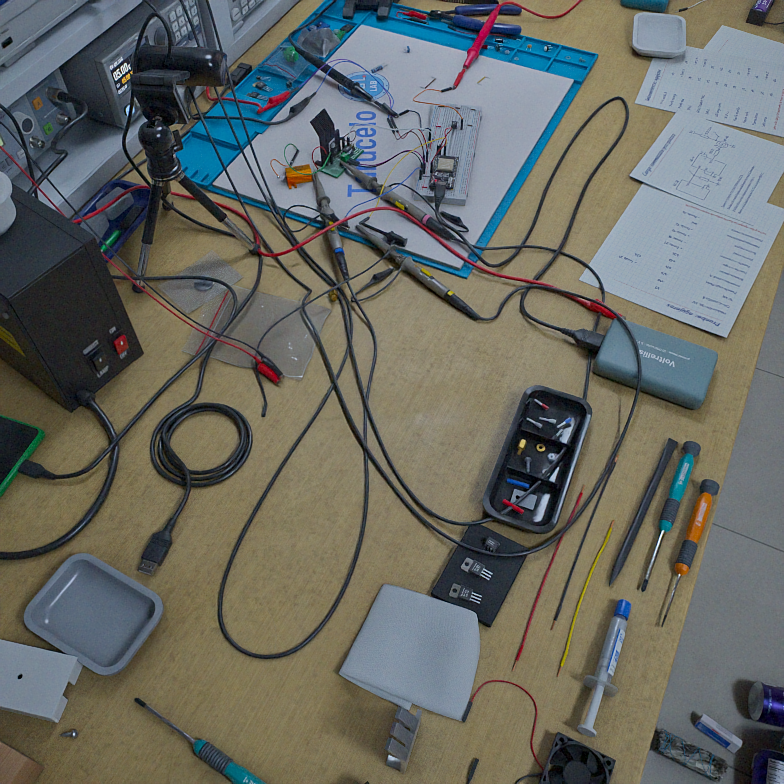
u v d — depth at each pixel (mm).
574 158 889
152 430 681
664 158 884
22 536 624
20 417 690
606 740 531
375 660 554
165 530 617
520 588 594
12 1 704
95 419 688
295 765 524
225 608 588
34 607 576
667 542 615
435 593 587
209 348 722
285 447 669
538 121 917
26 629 580
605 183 864
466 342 735
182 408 684
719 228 819
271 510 635
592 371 713
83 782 520
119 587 593
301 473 655
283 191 850
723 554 1408
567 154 893
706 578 1382
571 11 1071
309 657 566
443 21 1051
